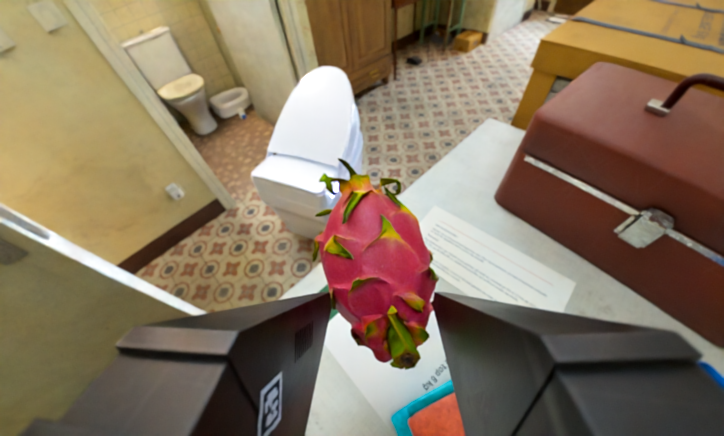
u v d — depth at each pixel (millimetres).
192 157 1337
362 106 2271
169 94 1908
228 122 2395
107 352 638
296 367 79
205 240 1549
